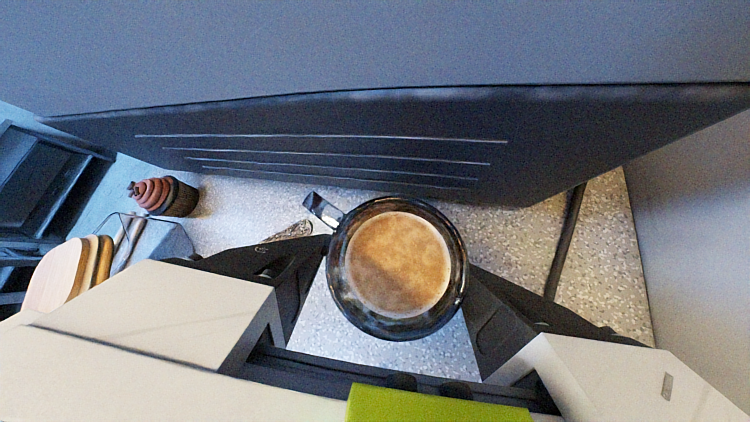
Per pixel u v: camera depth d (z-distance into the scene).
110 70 0.079
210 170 0.223
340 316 0.175
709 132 0.110
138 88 0.089
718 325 0.097
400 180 0.143
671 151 0.128
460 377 0.140
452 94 0.063
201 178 0.282
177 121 0.116
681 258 0.116
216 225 0.245
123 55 0.069
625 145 0.066
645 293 0.130
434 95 0.064
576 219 0.149
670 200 0.126
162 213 0.232
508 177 0.106
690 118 0.051
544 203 0.165
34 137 1.529
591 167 0.082
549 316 0.059
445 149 0.093
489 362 0.064
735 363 0.090
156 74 0.077
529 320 0.055
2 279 1.483
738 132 0.099
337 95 0.074
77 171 1.805
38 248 1.846
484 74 0.053
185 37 0.058
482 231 0.170
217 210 0.253
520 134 0.072
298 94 0.078
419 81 0.060
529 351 0.050
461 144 0.084
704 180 0.110
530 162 0.088
